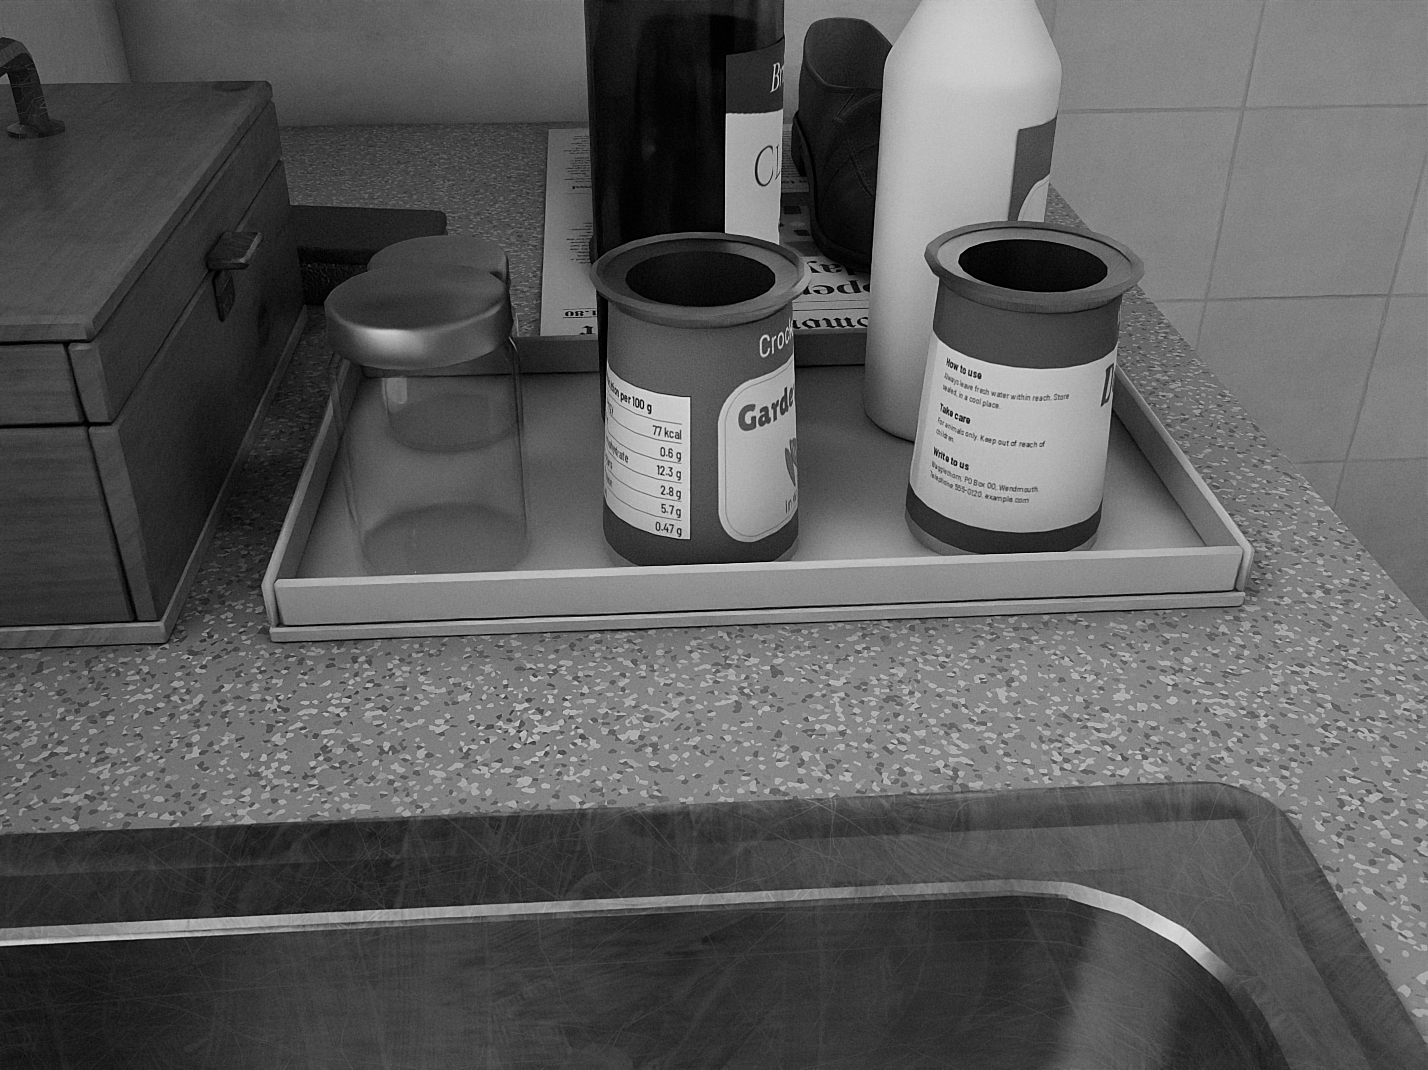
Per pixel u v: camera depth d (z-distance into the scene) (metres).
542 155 0.965
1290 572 0.527
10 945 0.374
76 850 0.397
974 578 0.492
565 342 0.648
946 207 0.542
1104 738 0.445
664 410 0.473
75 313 0.426
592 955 0.390
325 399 0.647
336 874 0.392
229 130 0.592
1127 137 1.067
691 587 0.486
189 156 0.560
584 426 0.612
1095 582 0.497
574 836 0.403
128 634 0.483
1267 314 1.152
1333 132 1.076
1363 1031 0.347
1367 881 0.394
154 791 0.424
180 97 0.635
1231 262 1.126
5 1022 0.386
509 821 0.407
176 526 0.500
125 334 0.455
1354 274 1.138
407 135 1.005
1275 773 0.432
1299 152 1.083
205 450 0.538
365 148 0.978
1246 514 0.562
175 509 0.500
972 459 0.500
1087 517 0.516
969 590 0.495
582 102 1.032
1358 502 1.253
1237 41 1.036
